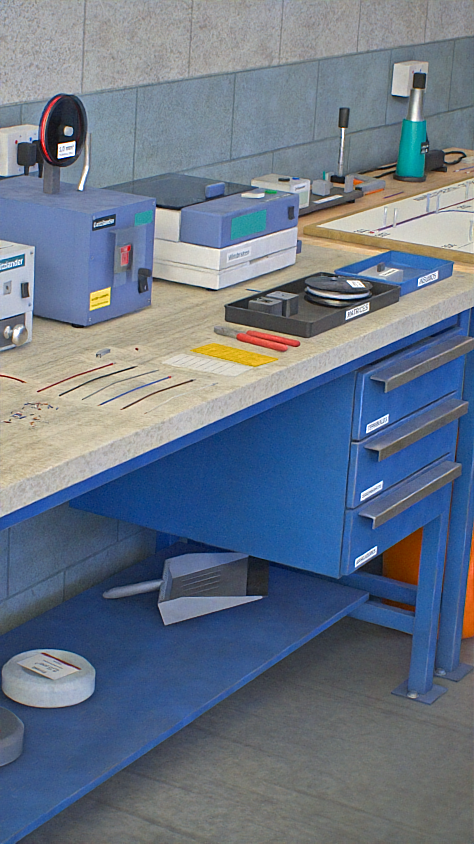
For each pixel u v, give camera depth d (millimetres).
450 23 5208
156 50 3951
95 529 4122
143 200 3272
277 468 3535
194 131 4148
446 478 3756
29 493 2487
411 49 5024
